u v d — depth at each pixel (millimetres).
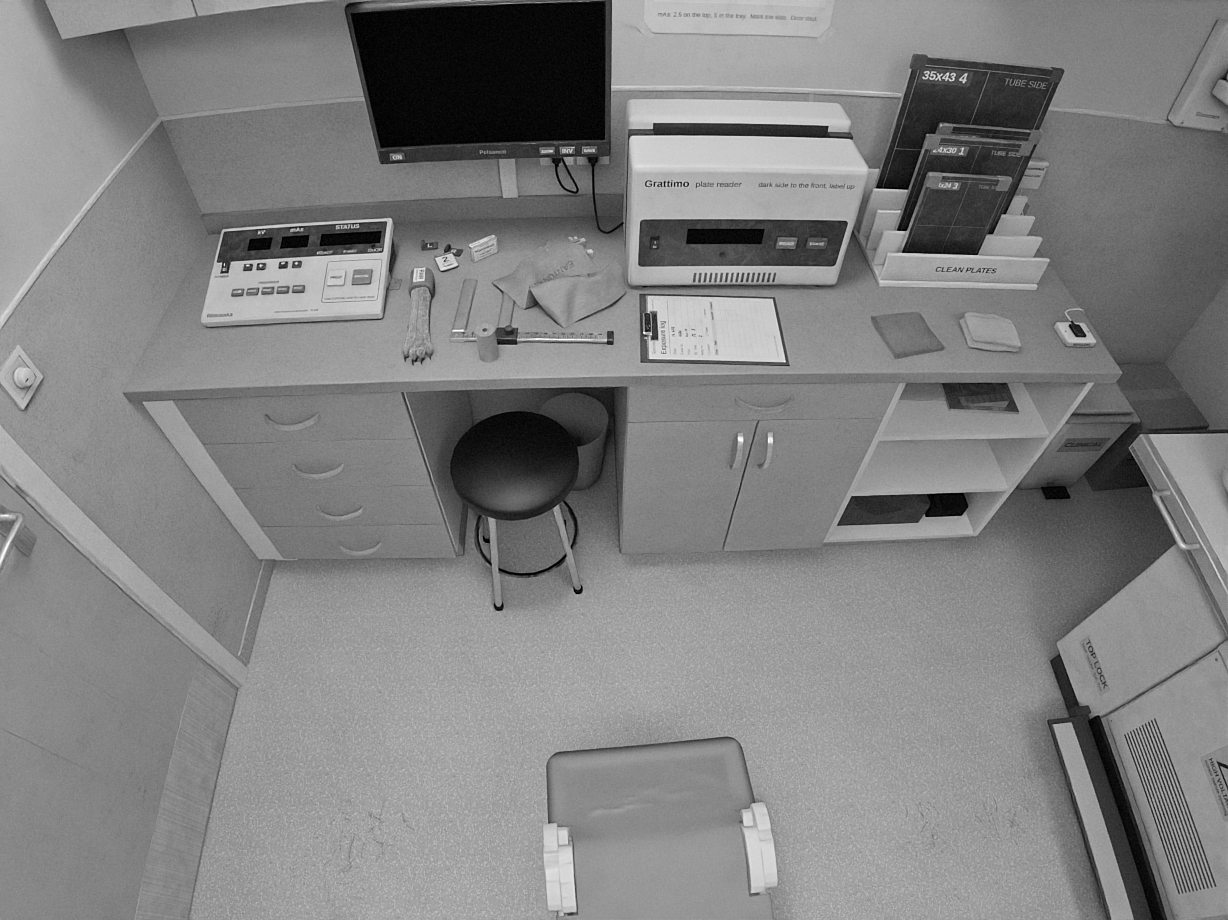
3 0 994
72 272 1254
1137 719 1542
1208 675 1327
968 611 2078
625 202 1620
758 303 1584
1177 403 2144
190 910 1545
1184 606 1406
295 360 1479
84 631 1283
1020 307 1600
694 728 1873
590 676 1965
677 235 1489
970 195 1483
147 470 1521
